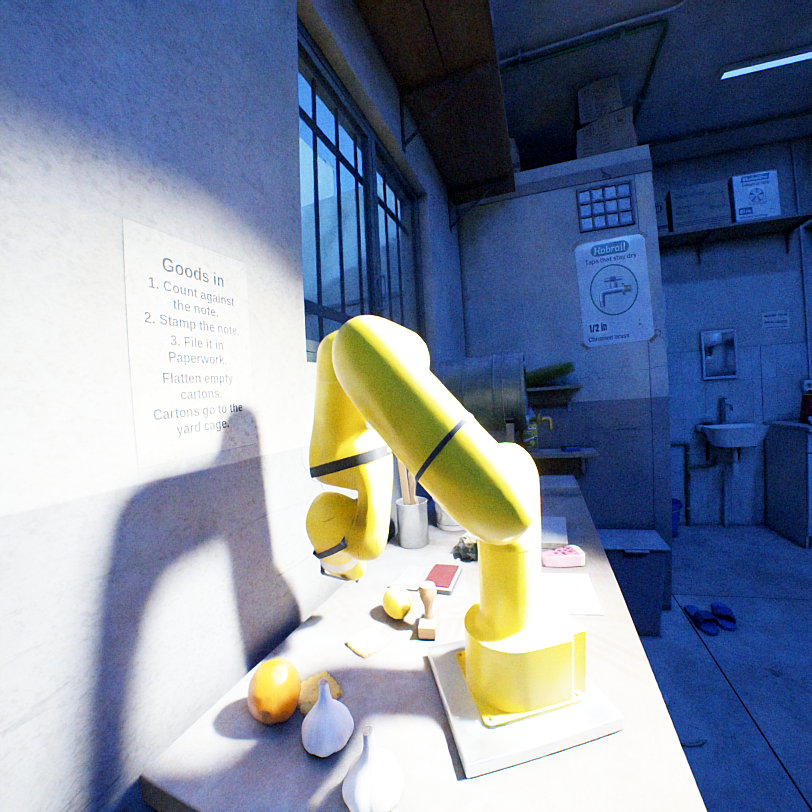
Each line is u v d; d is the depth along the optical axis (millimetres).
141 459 399
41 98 308
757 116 2487
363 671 500
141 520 394
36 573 296
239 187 560
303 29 818
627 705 398
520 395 1314
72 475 330
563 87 2258
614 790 306
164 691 400
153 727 383
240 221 562
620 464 2022
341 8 908
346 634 590
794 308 2783
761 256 2855
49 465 312
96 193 357
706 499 3067
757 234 2834
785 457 2620
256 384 589
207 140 499
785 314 2807
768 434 2832
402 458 351
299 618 655
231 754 370
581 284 2062
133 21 391
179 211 456
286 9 680
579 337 2080
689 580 2222
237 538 531
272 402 625
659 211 2864
